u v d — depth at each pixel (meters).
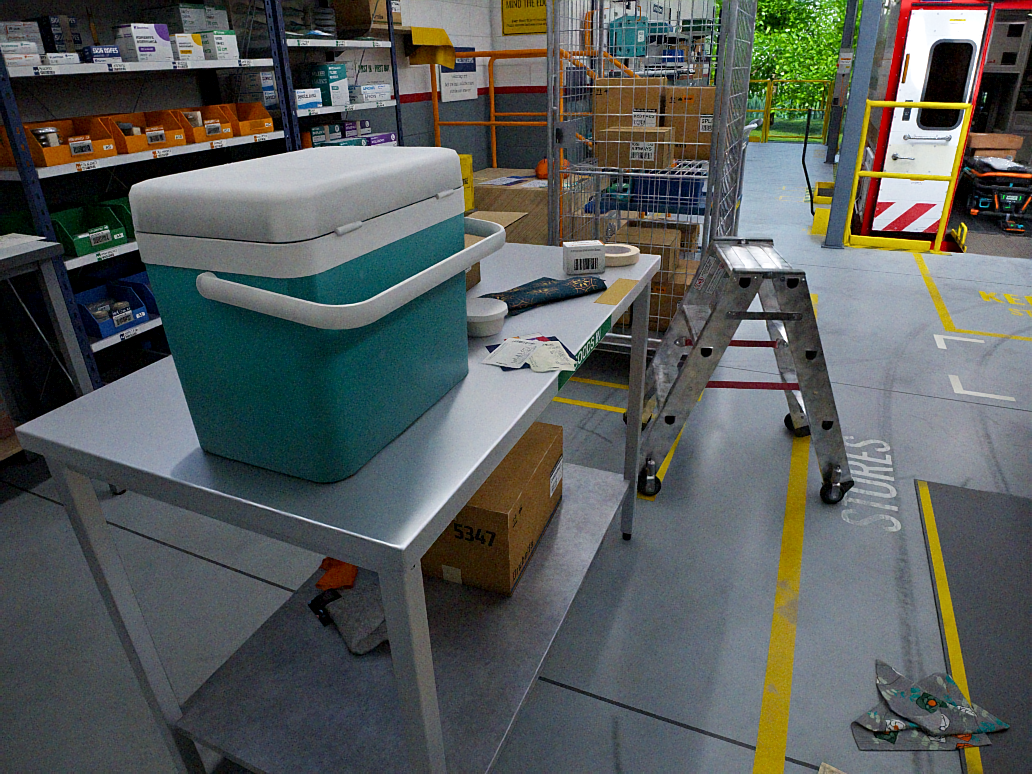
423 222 0.824
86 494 0.978
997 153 6.225
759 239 2.201
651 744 1.386
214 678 1.300
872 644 1.601
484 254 0.862
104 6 2.523
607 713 1.459
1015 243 5.078
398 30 3.931
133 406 0.963
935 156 5.151
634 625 1.692
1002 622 1.634
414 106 4.639
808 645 1.609
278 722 1.207
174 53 2.412
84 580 1.886
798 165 9.086
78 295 2.378
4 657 1.624
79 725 1.447
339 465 0.761
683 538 1.998
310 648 1.367
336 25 3.716
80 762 1.364
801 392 2.017
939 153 5.134
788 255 4.852
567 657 1.606
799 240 5.253
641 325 1.682
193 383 0.783
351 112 4.026
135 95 2.717
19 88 2.293
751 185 7.646
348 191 0.684
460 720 1.205
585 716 1.454
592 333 1.176
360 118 4.115
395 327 0.810
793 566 1.867
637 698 1.492
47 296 1.952
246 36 3.012
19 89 2.294
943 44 4.899
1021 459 2.316
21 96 2.305
